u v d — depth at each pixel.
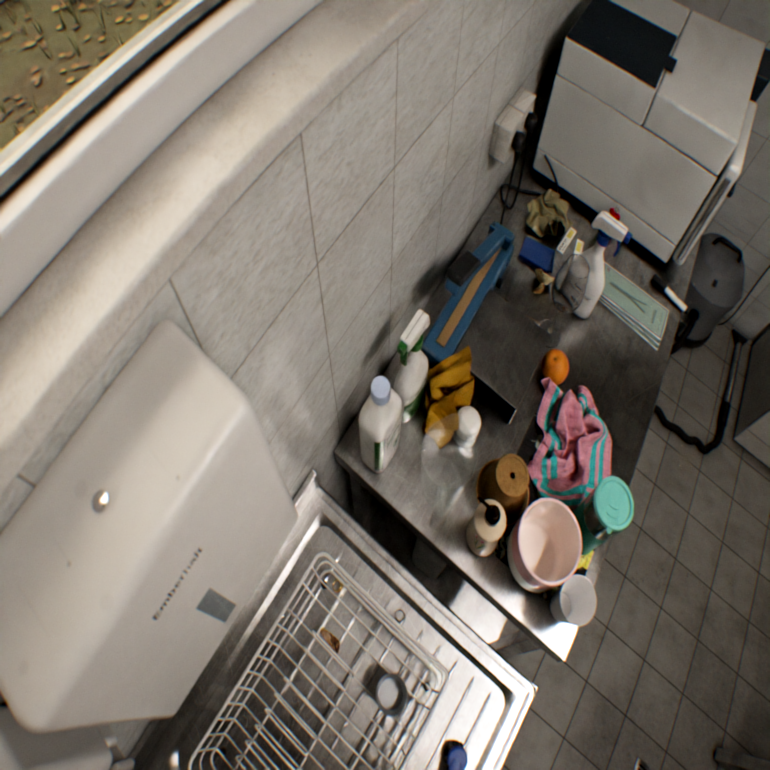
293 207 0.554
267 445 0.469
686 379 2.169
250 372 0.631
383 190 0.741
